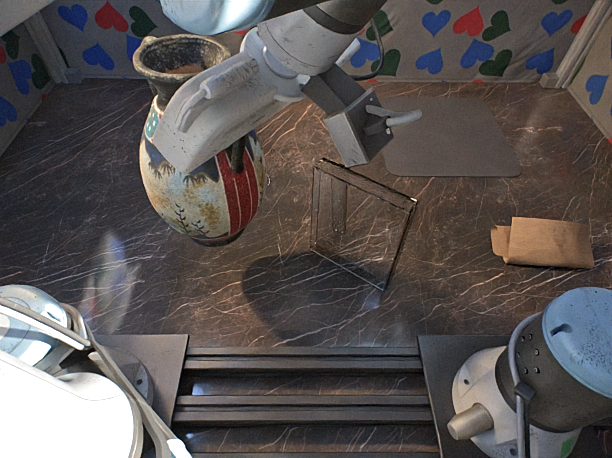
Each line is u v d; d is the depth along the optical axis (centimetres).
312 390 51.0
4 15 17.3
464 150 82.4
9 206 70.9
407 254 65.2
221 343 54.9
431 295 60.2
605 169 79.4
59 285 60.5
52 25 89.4
